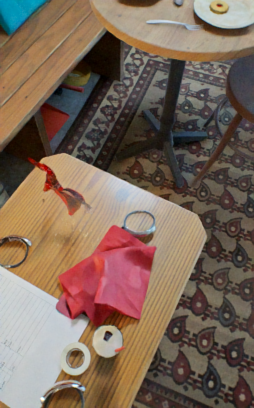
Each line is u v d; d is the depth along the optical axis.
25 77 1.188
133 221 0.638
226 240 1.352
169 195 1.452
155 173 1.507
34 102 1.130
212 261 1.309
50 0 1.422
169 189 1.467
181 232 0.628
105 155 1.553
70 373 0.504
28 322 0.547
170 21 0.821
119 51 1.630
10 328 0.542
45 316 0.552
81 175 0.688
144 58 1.886
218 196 1.452
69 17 1.362
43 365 0.517
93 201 0.658
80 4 1.407
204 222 1.391
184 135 1.518
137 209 0.651
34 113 1.146
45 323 0.547
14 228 0.629
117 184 0.678
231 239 1.355
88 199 0.661
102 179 0.684
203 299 1.237
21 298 0.566
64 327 0.544
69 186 0.675
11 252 0.605
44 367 0.515
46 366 0.516
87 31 1.319
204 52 0.782
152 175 1.502
